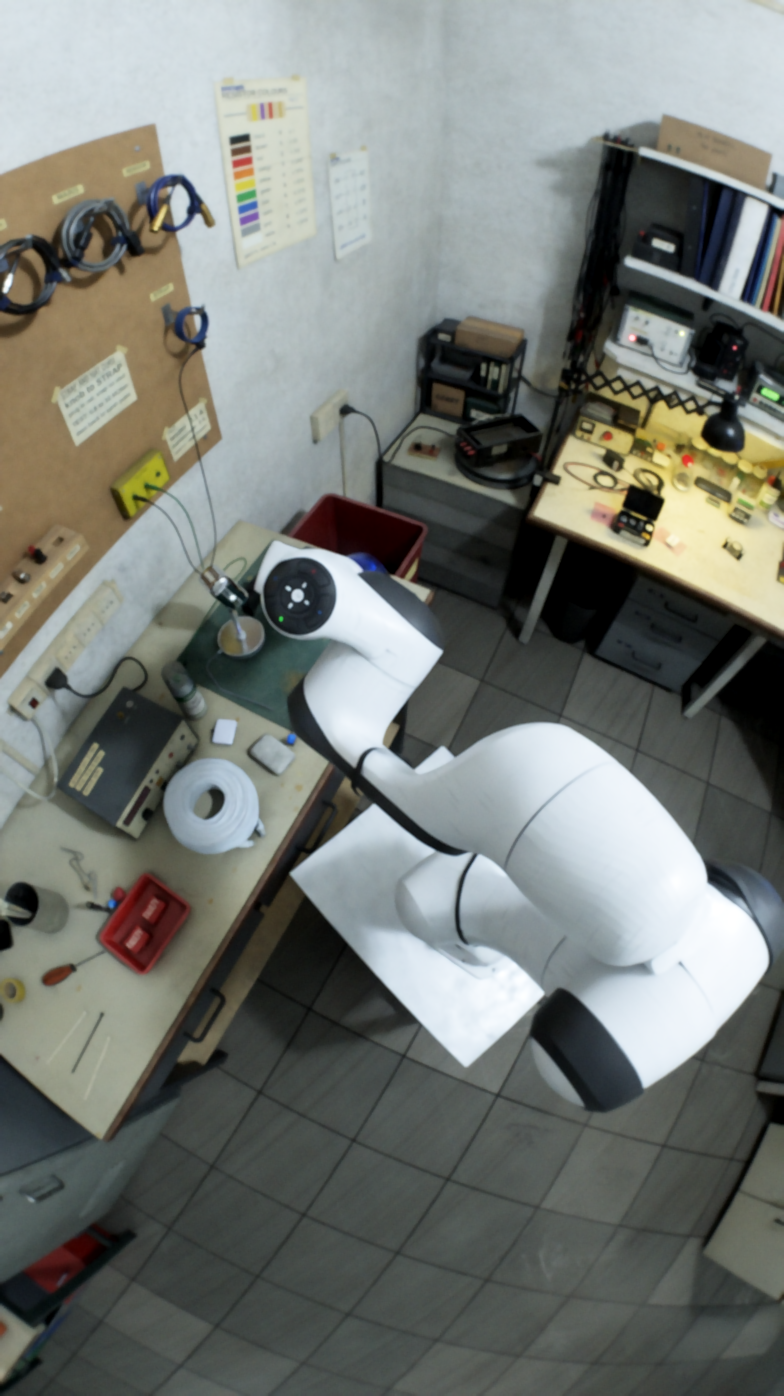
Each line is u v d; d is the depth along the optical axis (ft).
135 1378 2.225
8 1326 1.329
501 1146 4.255
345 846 3.251
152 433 3.004
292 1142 4.355
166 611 3.953
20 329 1.847
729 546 4.855
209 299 2.867
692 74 2.074
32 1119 2.480
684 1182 3.707
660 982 0.930
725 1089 4.240
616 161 3.122
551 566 5.831
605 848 0.943
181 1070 3.705
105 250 1.976
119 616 3.571
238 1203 3.950
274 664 3.689
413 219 4.375
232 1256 3.569
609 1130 4.216
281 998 5.165
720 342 4.032
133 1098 2.339
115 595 3.296
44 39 0.843
